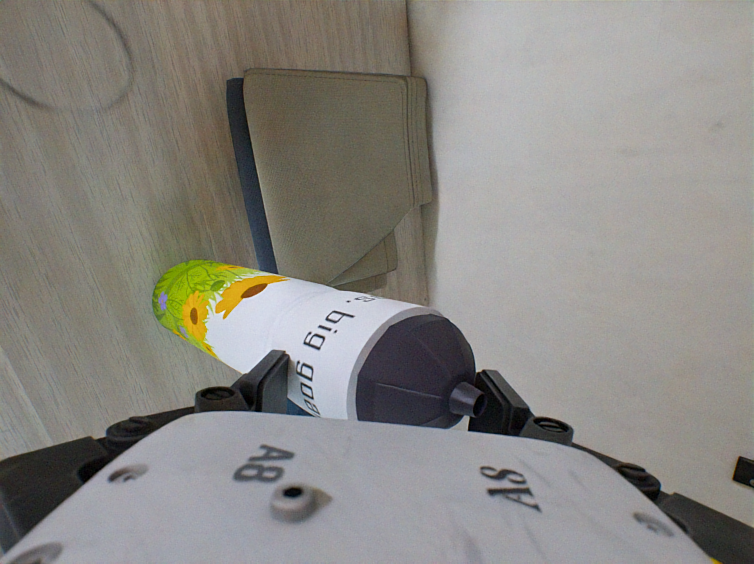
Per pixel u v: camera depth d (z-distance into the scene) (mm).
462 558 50
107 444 100
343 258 337
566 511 64
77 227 235
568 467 80
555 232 342
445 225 420
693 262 282
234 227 298
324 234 317
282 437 81
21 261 221
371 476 67
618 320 331
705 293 283
